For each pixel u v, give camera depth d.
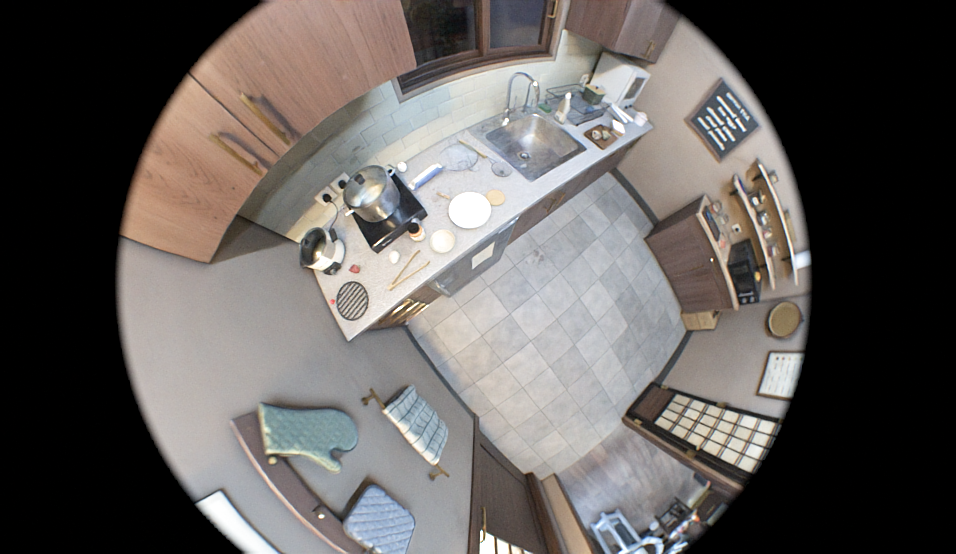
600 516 1.060
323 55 0.145
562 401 1.477
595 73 0.753
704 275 0.982
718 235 0.738
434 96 0.639
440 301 1.687
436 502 0.443
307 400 0.404
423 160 0.907
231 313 0.303
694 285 1.144
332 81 0.213
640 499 1.002
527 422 1.470
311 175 0.609
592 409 1.433
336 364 0.631
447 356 1.612
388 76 0.279
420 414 0.763
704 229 0.806
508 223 0.872
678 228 1.091
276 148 0.250
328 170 0.654
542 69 0.686
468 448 0.967
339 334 0.772
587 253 1.667
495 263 1.641
